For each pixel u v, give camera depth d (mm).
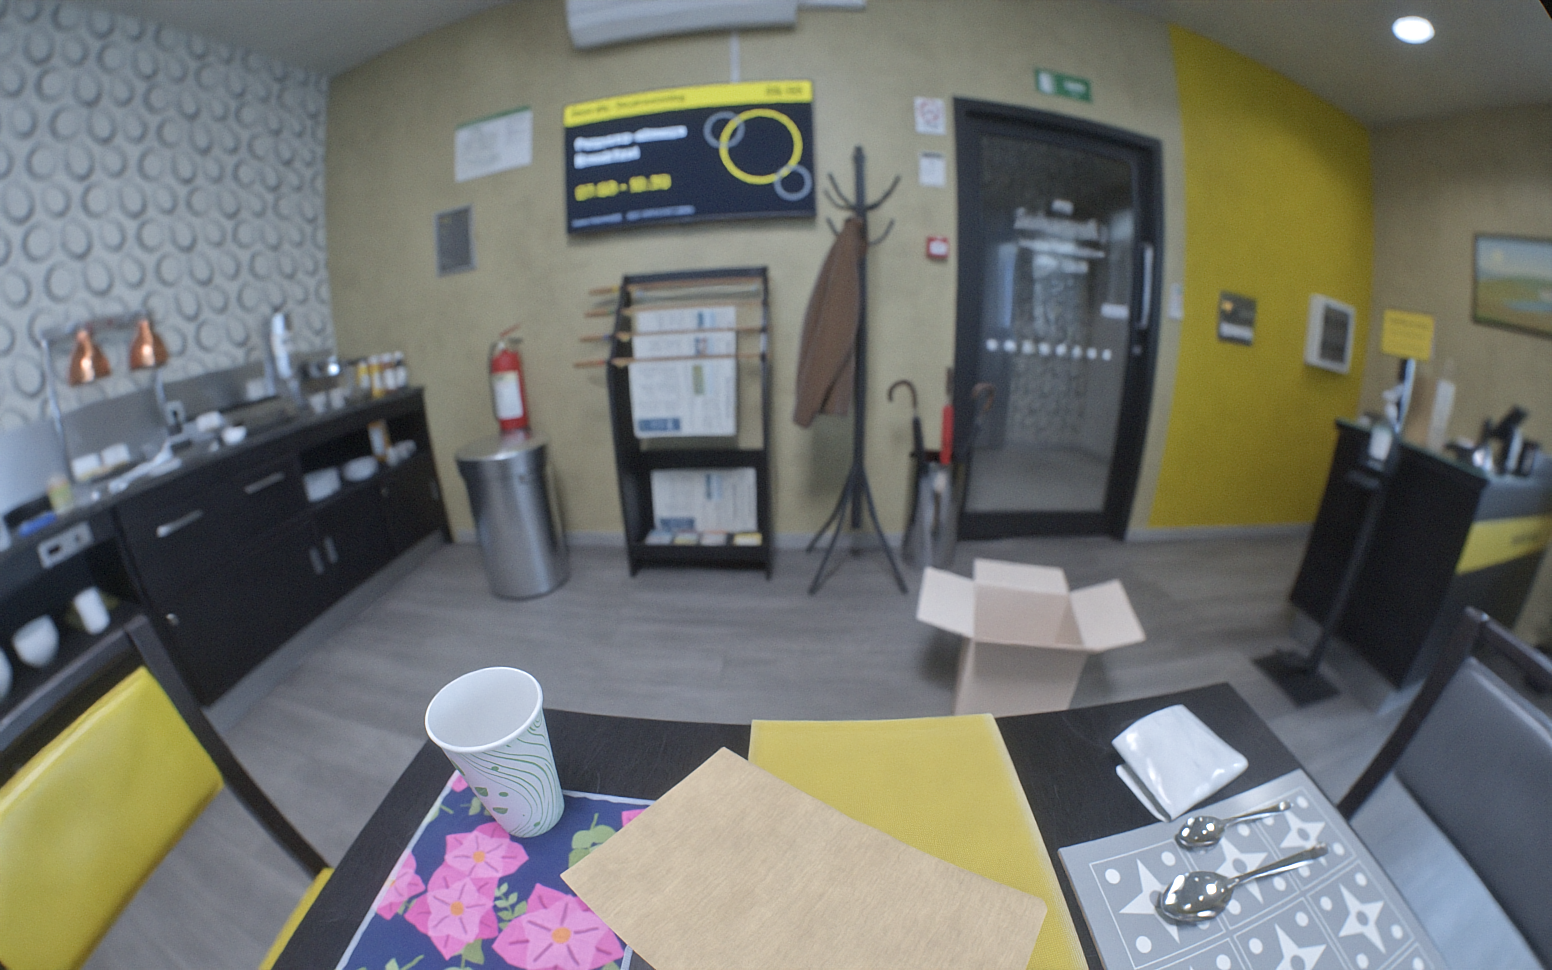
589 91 1715
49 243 486
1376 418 978
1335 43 794
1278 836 205
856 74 1650
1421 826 463
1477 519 557
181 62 727
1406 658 782
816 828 301
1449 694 218
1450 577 643
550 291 2062
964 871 259
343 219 1917
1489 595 637
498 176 1863
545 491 1967
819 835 297
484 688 307
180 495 942
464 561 2326
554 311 2095
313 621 1510
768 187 1798
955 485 2019
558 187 1886
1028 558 2225
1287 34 950
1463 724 185
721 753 375
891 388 1874
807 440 2254
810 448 2267
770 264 1986
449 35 1564
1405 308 1373
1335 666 1115
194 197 1090
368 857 245
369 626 1734
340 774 1024
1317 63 1004
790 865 275
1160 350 1963
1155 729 308
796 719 1370
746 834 301
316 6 1010
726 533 2325
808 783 345
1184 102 1478
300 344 1925
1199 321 1883
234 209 1326
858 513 2056
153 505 839
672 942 222
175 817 260
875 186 1835
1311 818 204
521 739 260
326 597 1595
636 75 1687
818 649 1681
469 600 1974
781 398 2193
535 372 2202
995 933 213
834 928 232
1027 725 380
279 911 596
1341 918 125
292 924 333
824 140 1775
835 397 1725
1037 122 1666
